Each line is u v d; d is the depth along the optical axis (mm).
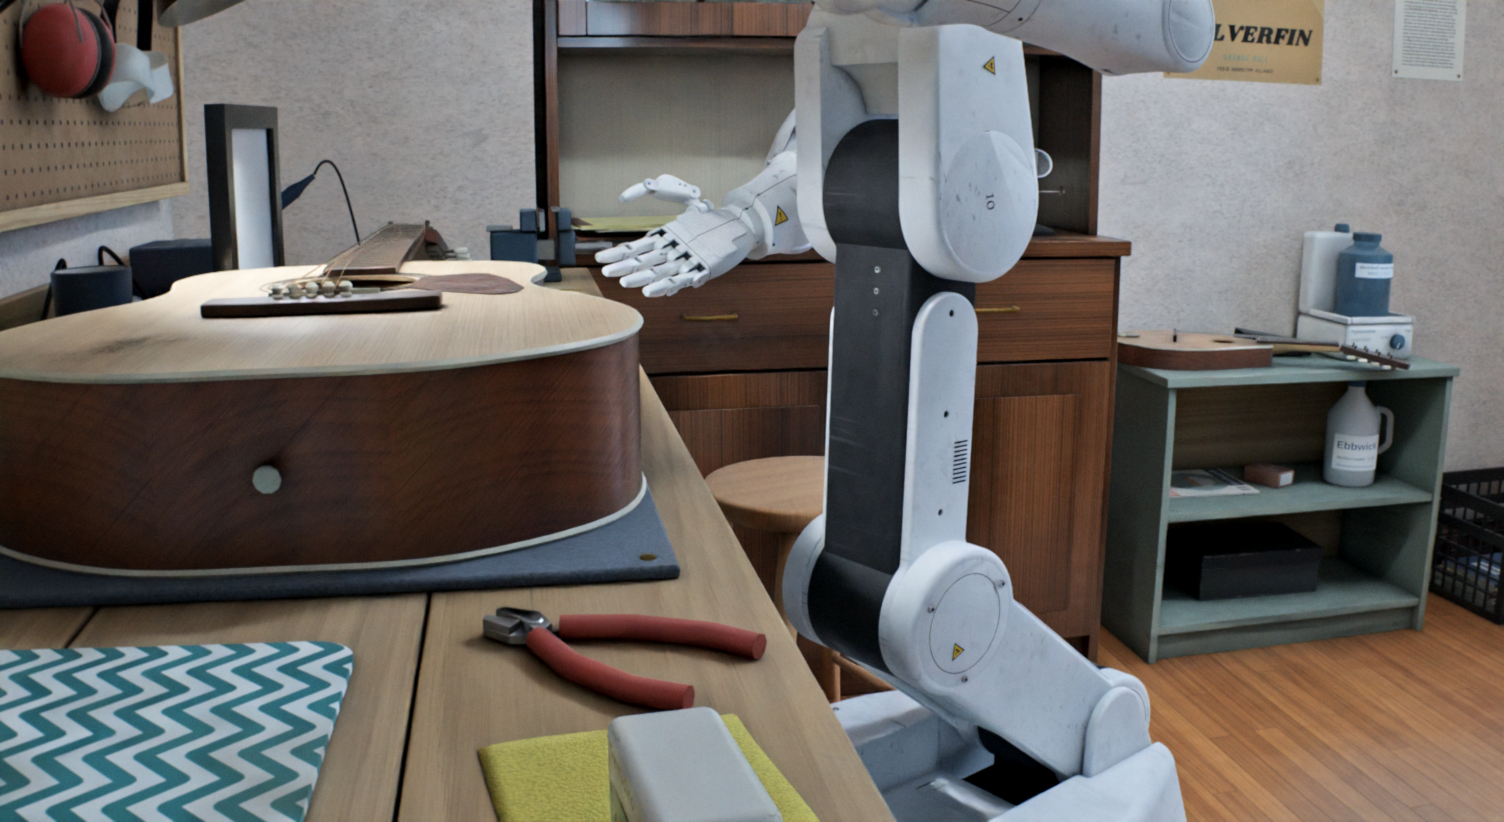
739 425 2344
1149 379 2619
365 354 637
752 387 2337
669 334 2288
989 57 1184
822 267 2317
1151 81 2801
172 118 1845
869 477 1294
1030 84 2733
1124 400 2758
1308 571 2851
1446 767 2179
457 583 621
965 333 1272
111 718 463
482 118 2065
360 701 498
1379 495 2742
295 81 1994
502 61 2053
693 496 789
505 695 507
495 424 644
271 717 470
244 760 436
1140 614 2712
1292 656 2701
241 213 1097
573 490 684
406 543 632
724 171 2645
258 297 796
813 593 1351
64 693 482
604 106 2570
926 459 1265
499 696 506
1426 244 3028
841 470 1325
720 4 2293
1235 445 2992
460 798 425
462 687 513
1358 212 2971
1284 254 2953
